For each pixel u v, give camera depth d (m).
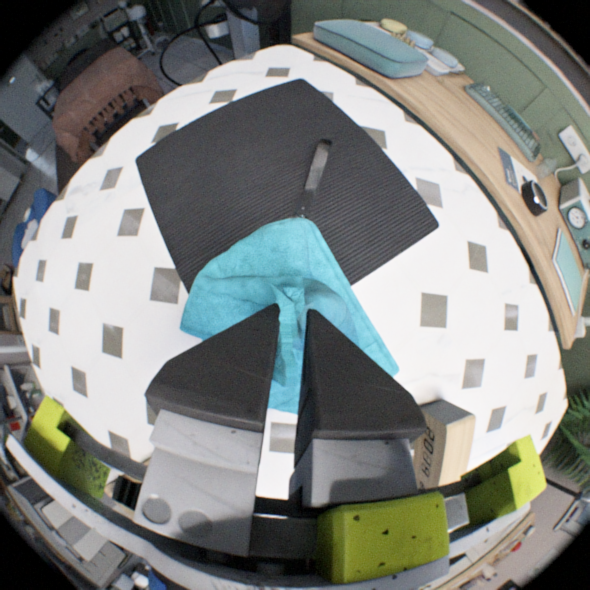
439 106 0.366
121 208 0.257
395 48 0.302
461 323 0.252
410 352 0.247
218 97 0.281
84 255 0.248
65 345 0.233
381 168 0.267
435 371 0.245
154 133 0.272
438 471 0.170
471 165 0.368
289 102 0.277
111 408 0.228
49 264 0.245
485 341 0.251
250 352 0.061
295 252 0.221
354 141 0.270
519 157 0.366
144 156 0.262
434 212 0.267
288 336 0.085
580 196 0.246
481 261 0.262
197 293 0.218
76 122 0.695
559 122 0.225
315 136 0.269
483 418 0.239
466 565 0.283
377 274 0.255
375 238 0.256
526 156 0.362
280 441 0.233
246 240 0.234
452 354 0.248
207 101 0.280
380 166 0.267
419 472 0.209
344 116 0.276
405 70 0.334
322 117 0.274
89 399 0.227
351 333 0.159
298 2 0.505
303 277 0.224
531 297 0.260
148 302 0.245
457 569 0.294
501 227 0.270
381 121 0.282
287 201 0.257
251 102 0.276
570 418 0.491
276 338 0.072
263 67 0.293
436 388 0.243
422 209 0.262
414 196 0.264
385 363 0.241
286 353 0.086
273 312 0.089
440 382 0.244
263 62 0.296
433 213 0.266
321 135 0.270
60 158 1.191
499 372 0.246
